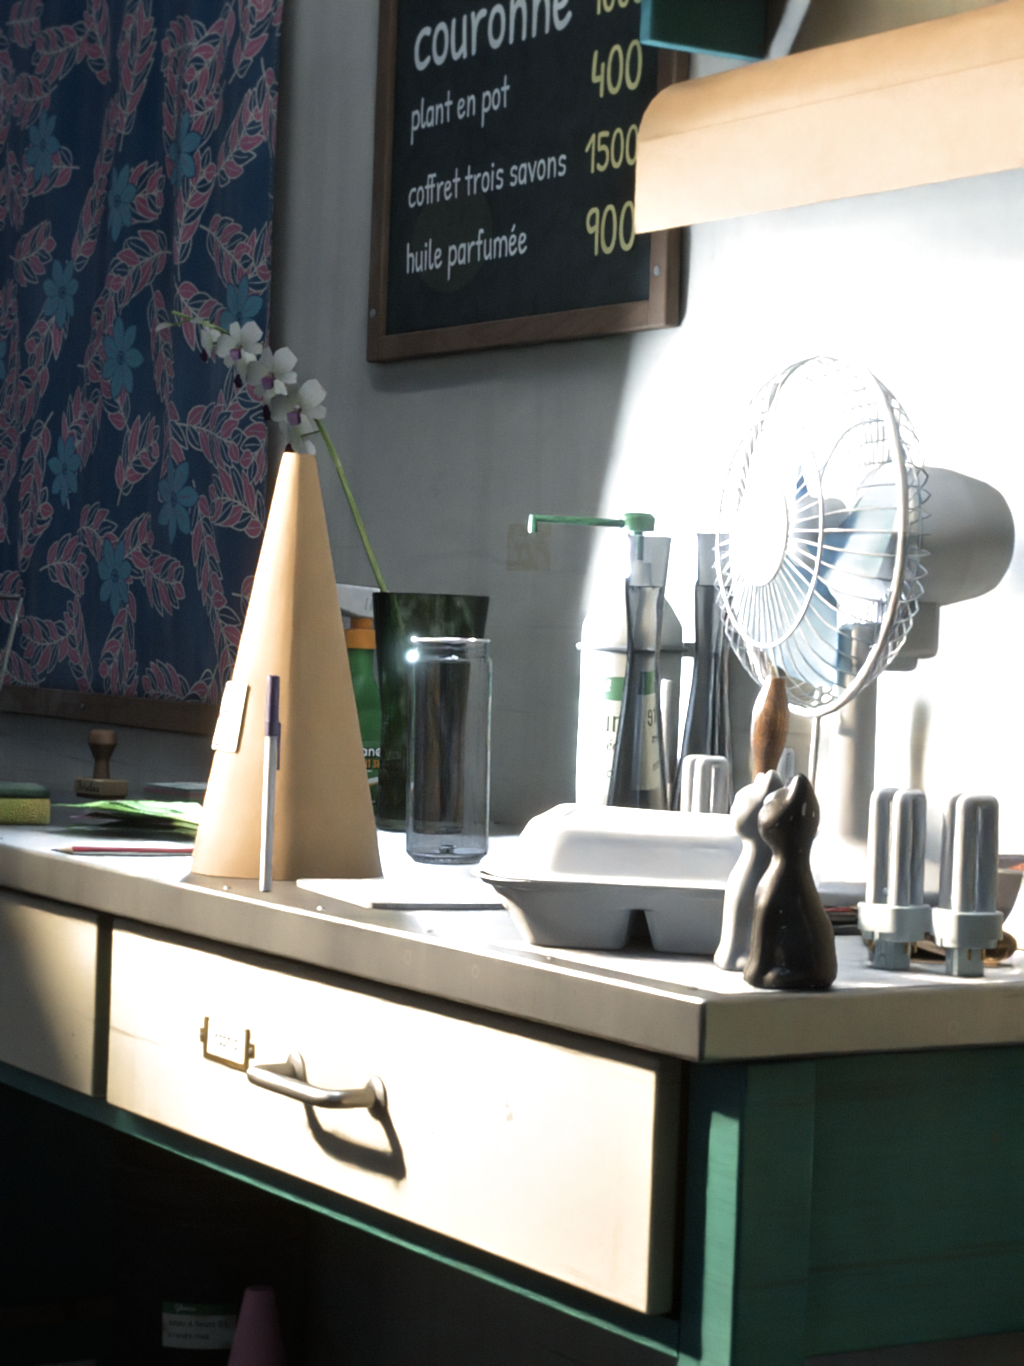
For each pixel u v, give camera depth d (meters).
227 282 3.318
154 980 2.110
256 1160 1.965
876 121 2.114
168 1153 2.798
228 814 2.103
